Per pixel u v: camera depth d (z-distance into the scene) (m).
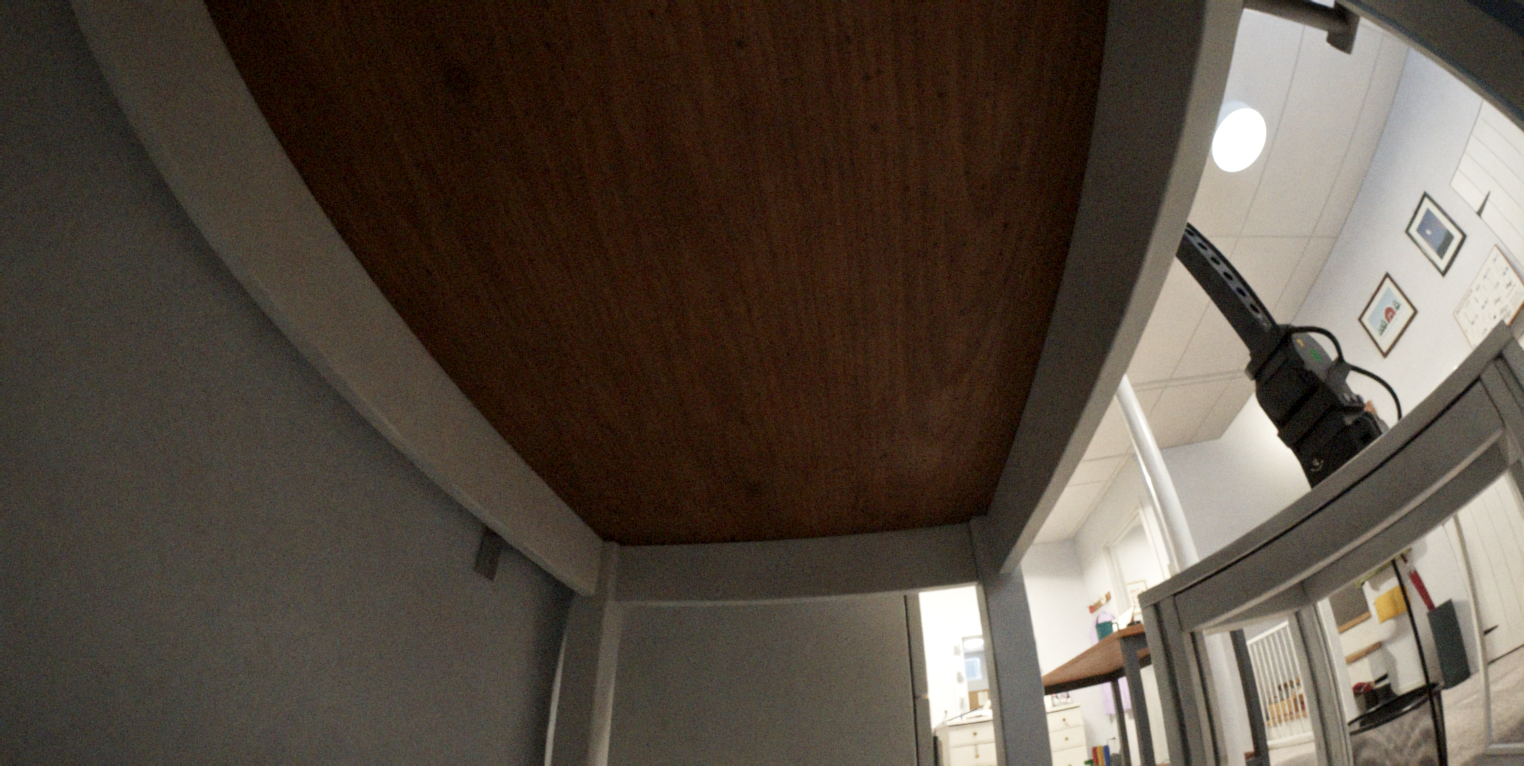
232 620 0.196
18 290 0.079
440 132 0.222
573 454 0.450
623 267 0.295
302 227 0.232
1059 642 4.188
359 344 0.280
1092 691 3.821
